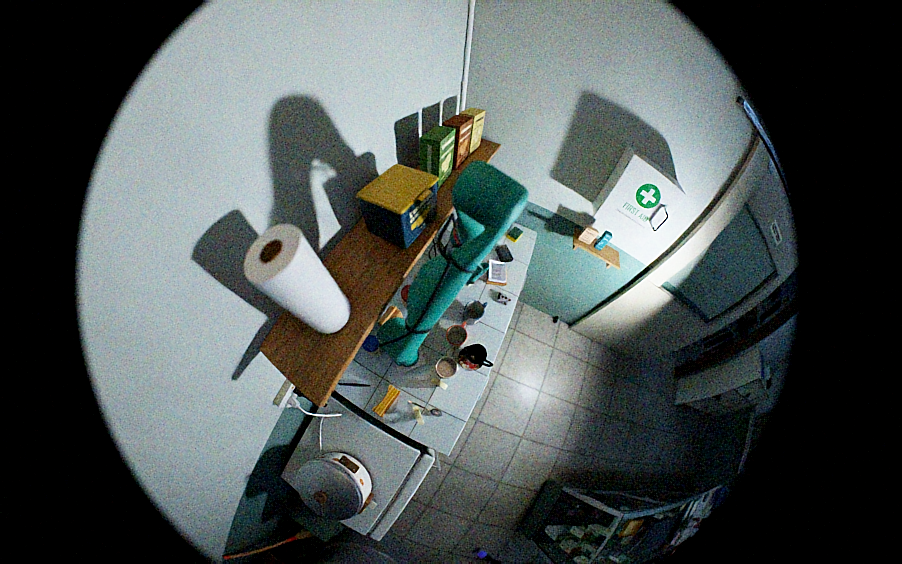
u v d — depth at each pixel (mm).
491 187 277
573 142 688
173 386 154
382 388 752
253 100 166
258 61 125
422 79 472
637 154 494
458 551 750
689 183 437
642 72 273
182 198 139
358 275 481
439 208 600
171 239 141
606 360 1565
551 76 510
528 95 624
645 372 1462
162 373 133
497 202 281
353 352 396
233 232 250
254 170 239
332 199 446
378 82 358
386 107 433
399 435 729
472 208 303
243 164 215
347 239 534
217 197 197
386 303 456
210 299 238
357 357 807
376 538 411
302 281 260
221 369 280
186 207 151
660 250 763
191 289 195
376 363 800
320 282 302
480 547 767
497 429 1325
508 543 767
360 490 437
